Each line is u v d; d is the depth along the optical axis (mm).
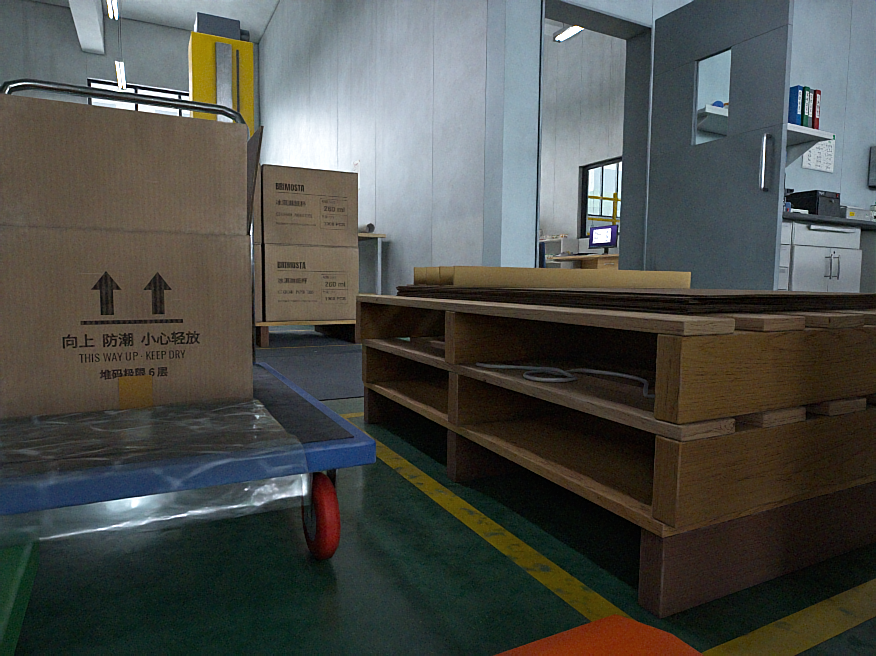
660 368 687
